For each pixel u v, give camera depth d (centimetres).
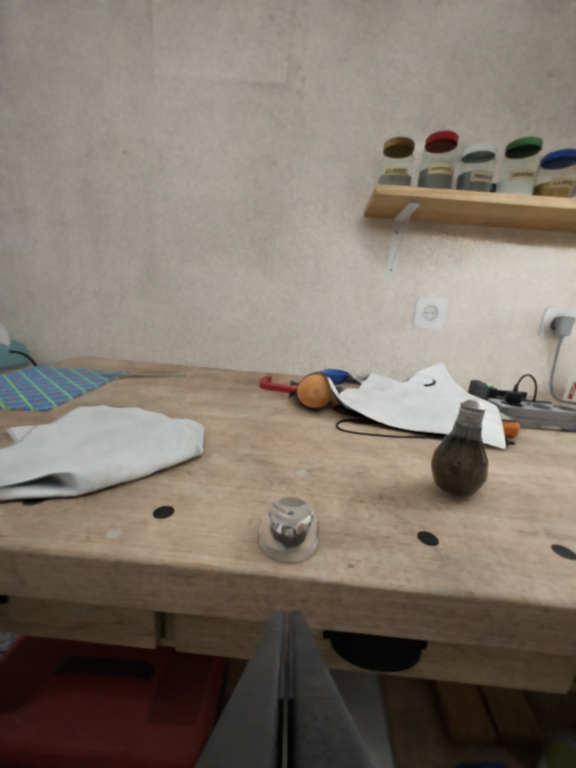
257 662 8.3
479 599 22.7
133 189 79.9
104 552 23.6
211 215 80.7
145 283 85.9
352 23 69.3
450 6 67.8
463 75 70.8
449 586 23.1
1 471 31.5
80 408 50.9
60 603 32.0
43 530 25.2
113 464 32.4
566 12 67.2
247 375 83.4
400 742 62.4
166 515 28.0
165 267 84.5
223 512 29.1
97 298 87.5
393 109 73.0
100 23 71.4
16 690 51.0
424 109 72.8
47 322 89.9
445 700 66.6
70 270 85.9
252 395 66.0
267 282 84.3
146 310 87.8
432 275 82.0
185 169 78.2
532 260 80.0
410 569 24.3
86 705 50.1
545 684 31.9
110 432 40.5
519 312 83.4
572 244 78.6
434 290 82.9
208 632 32.1
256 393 67.7
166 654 58.1
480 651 31.1
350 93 72.6
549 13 67.3
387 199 65.3
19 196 81.6
